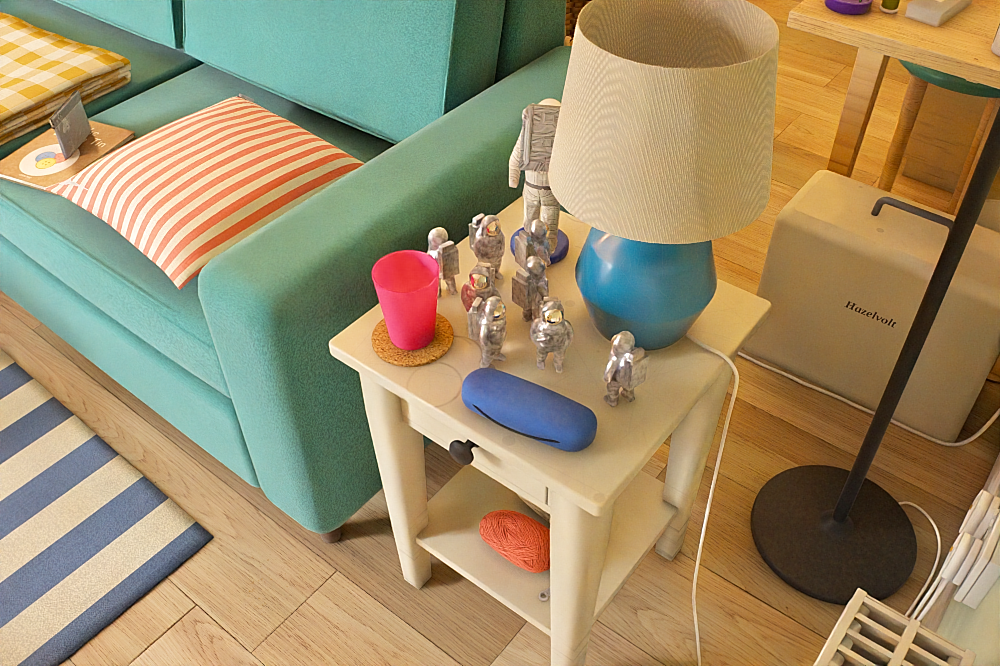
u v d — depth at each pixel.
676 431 1.261
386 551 1.492
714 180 0.831
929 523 1.511
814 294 1.647
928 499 1.549
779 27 2.986
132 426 1.704
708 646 1.356
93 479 1.605
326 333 1.139
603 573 1.285
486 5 1.403
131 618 1.402
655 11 0.926
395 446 1.168
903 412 1.662
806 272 1.631
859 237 1.541
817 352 1.717
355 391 1.248
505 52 1.498
